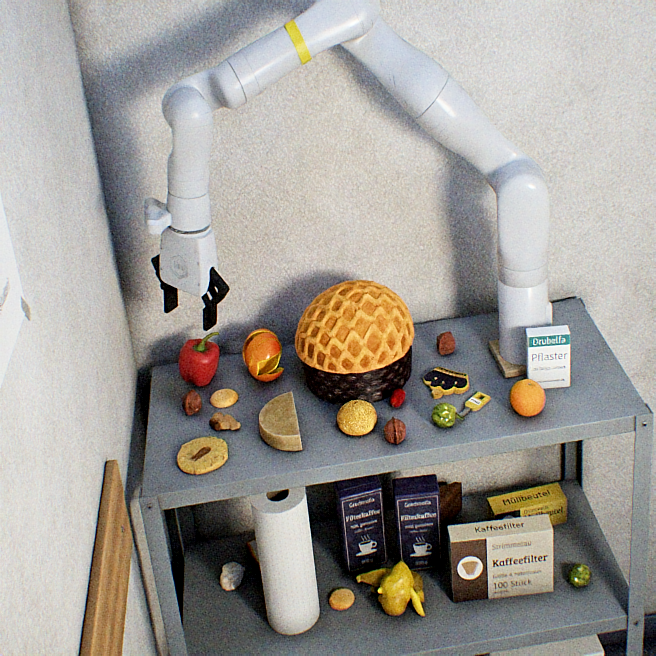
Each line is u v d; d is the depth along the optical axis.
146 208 1.760
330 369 1.881
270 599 2.010
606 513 2.408
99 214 1.878
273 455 1.808
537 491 2.215
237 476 1.769
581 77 1.978
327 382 1.902
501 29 1.924
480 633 1.980
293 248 2.054
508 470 2.328
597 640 2.100
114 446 1.747
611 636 2.548
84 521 1.442
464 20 1.910
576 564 2.105
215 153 1.959
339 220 2.041
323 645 1.997
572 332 2.037
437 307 2.143
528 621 1.993
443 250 2.092
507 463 2.320
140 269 2.036
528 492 2.215
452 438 1.794
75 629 1.313
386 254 2.082
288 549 1.945
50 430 1.307
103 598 1.416
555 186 2.063
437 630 1.998
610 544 2.447
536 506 2.180
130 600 1.724
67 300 1.506
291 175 1.993
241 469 1.784
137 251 2.020
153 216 1.733
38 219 1.381
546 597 2.039
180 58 1.880
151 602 1.940
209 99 1.720
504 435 1.786
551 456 2.326
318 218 2.035
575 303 2.128
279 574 1.968
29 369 1.238
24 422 1.186
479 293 2.141
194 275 1.779
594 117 2.014
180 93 1.670
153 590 1.981
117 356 1.889
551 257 2.126
